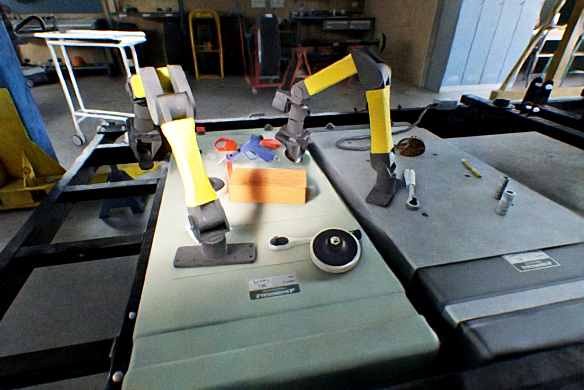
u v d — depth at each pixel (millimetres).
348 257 764
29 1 5197
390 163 998
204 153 1369
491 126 2045
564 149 2841
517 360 554
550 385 528
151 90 681
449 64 4412
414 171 1219
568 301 701
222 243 764
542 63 6784
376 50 4907
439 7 4361
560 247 851
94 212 1995
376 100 935
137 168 2275
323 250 783
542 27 3172
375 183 1075
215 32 6031
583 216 1950
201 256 787
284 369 564
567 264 795
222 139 1357
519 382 522
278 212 987
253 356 584
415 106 4027
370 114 967
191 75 5744
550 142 2984
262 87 4946
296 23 6240
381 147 987
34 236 1029
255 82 4486
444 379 525
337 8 6255
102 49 5357
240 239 873
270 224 933
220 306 680
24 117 1901
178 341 613
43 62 5711
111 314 1340
